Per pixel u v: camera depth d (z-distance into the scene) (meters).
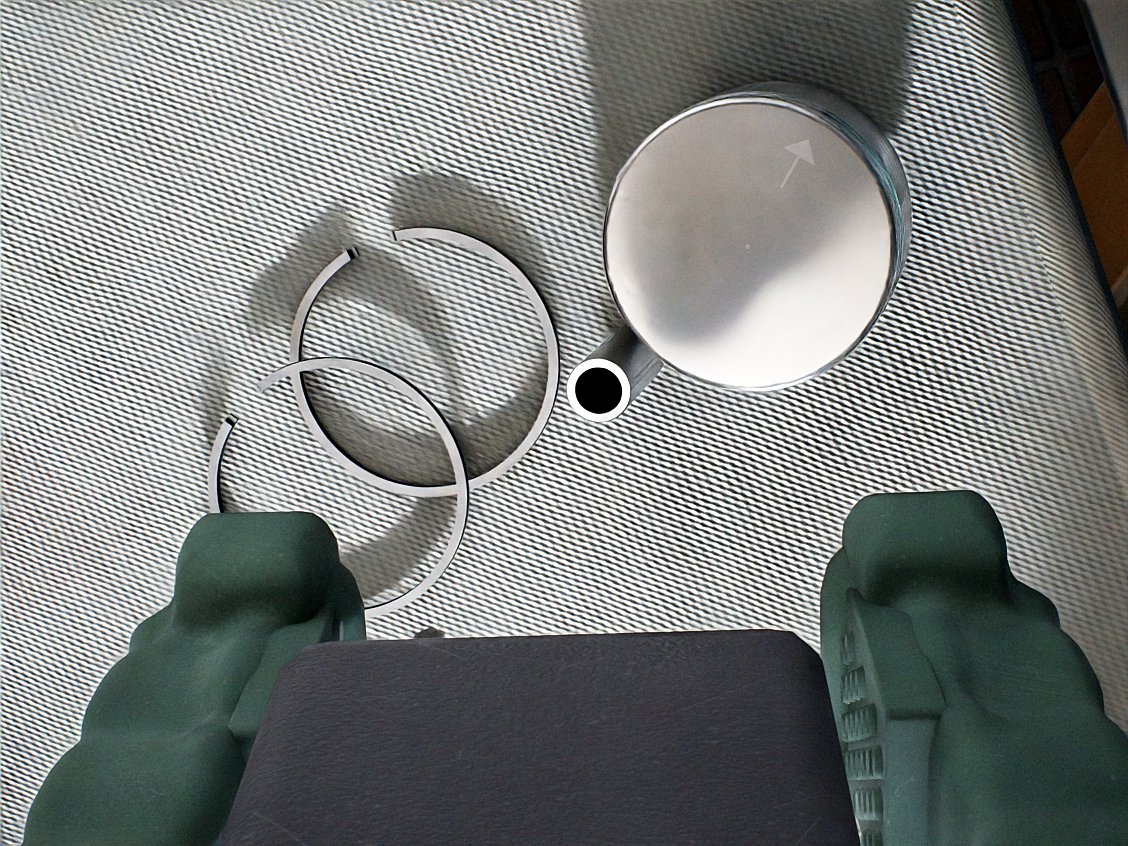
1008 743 0.201
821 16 0.377
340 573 0.238
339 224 0.399
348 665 0.133
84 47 0.402
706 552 0.397
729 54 0.381
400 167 0.395
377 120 0.394
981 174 0.377
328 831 0.114
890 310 0.383
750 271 0.350
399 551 0.408
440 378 0.401
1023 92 0.375
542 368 0.397
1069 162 1.109
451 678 0.131
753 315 0.351
